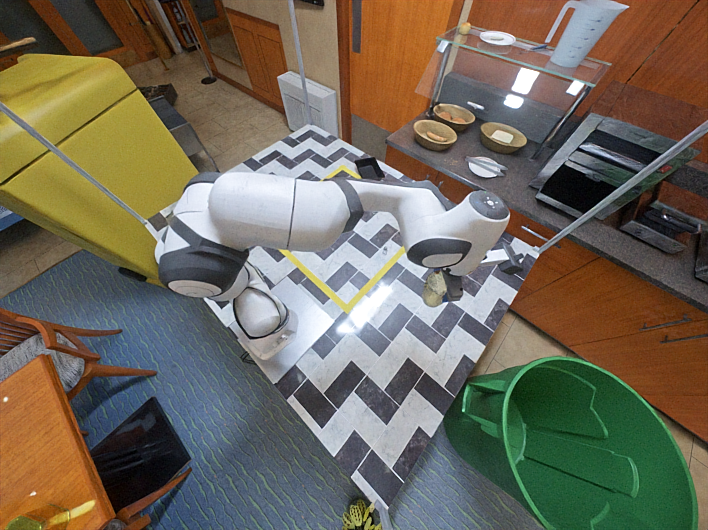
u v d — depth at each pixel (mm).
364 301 1016
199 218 324
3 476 759
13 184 893
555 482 1073
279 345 874
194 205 333
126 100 1193
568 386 1055
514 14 1171
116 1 3547
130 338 1716
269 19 2285
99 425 1447
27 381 905
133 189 1320
